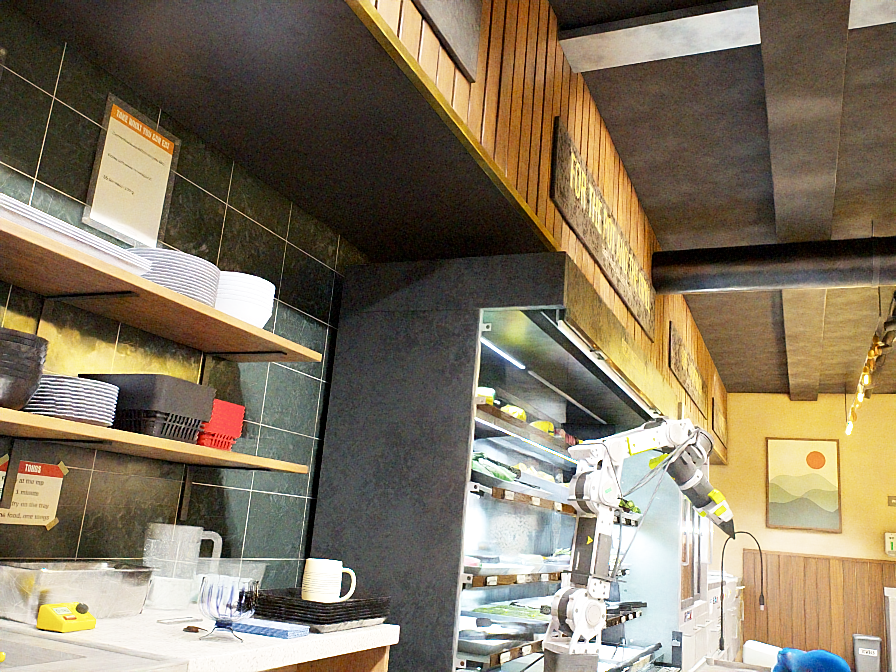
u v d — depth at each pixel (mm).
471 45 2079
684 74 3183
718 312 6288
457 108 2037
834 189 3856
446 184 2365
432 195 2452
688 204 4374
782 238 4498
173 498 2078
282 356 2163
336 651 1647
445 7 1928
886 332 6081
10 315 1658
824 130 3335
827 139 3404
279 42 1727
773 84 3043
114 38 1767
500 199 2437
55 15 1701
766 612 8626
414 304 2656
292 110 2012
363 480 2567
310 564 1824
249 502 2363
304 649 1542
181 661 1239
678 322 5702
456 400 2504
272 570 2459
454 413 2496
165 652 1298
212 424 1866
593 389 3742
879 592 8256
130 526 1943
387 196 2489
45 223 1458
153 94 1994
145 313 1809
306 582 1815
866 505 8512
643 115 3512
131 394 1692
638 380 3553
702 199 4297
